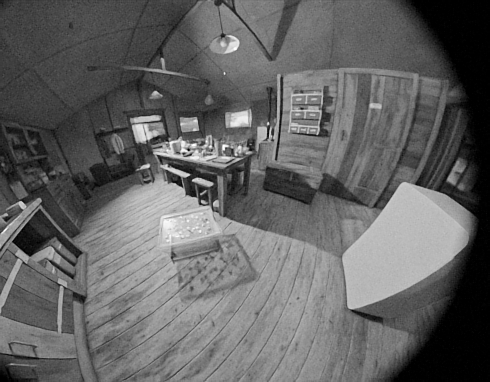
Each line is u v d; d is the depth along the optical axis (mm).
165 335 387
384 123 490
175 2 627
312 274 577
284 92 1351
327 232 853
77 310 362
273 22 774
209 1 668
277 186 1602
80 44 567
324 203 1241
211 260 889
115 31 719
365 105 603
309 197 1270
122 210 1679
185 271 814
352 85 619
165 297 621
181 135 4773
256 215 1316
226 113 4223
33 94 577
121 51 1182
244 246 970
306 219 1091
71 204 1253
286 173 1423
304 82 1071
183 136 4866
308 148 1457
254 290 611
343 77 652
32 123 927
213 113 4768
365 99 573
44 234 558
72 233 1101
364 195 923
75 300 412
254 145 3924
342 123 924
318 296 424
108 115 2671
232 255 906
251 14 759
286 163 1634
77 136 2245
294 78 1137
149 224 1363
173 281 737
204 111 5086
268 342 294
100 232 1228
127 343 302
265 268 743
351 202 1089
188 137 5071
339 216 968
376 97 454
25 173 700
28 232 440
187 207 1628
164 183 2496
